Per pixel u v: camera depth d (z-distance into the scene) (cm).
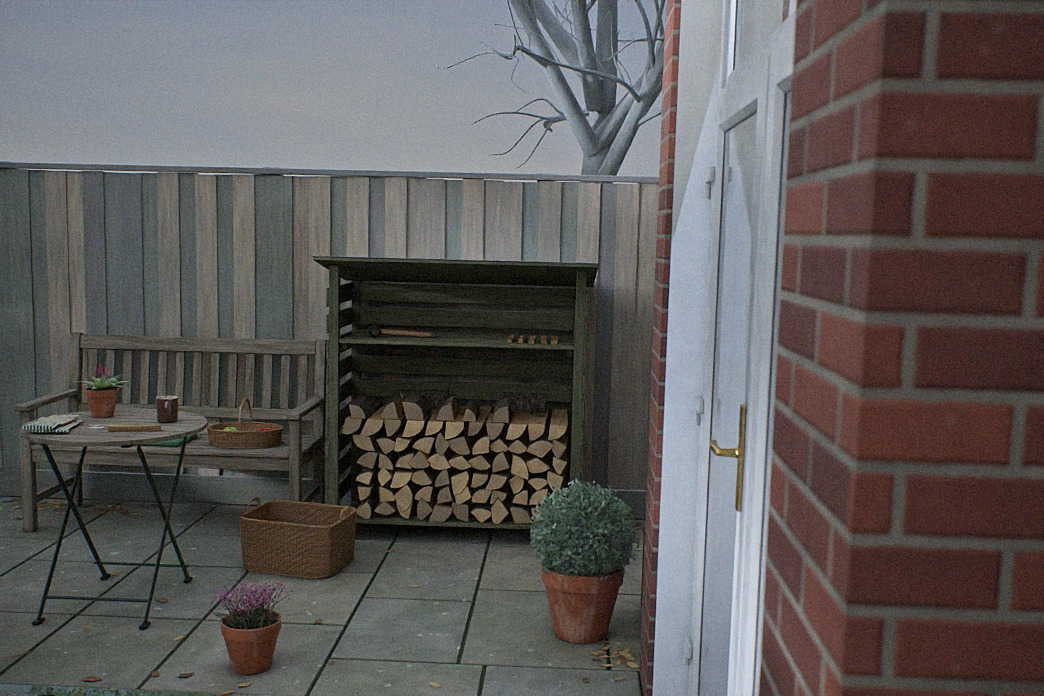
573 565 366.2
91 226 532.7
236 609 339.3
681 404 310.1
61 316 539.0
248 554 440.4
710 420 295.9
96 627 376.6
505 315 520.3
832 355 111.6
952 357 99.9
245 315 534.8
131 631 373.7
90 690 325.8
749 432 225.1
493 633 380.3
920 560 102.5
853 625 103.5
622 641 375.6
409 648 364.4
